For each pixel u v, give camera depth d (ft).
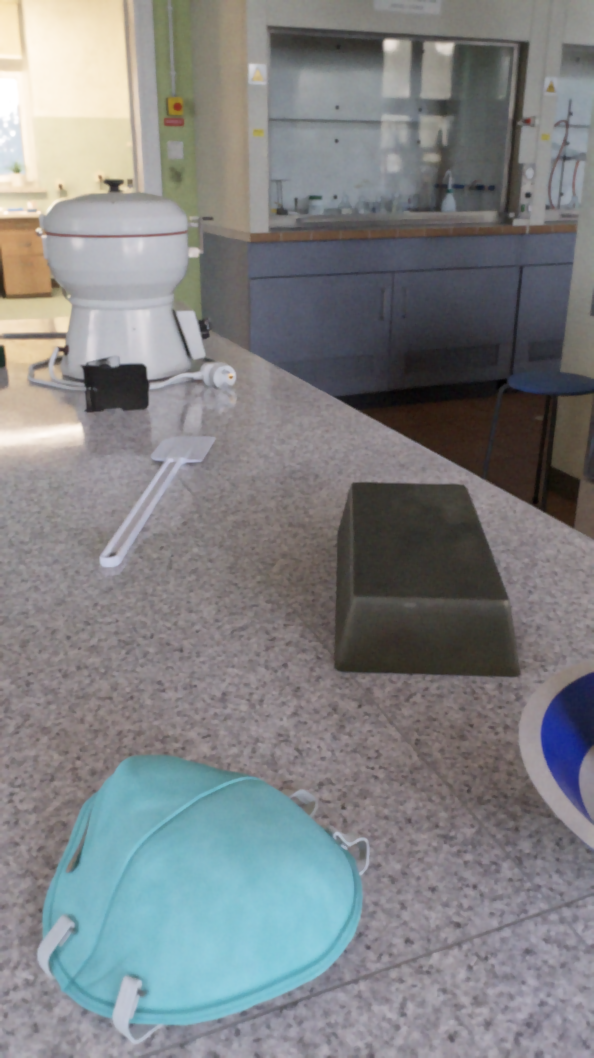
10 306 25.754
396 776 1.580
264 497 2.896
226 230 13.882
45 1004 1.151
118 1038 1.106
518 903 1.309
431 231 14.021
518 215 14.396
